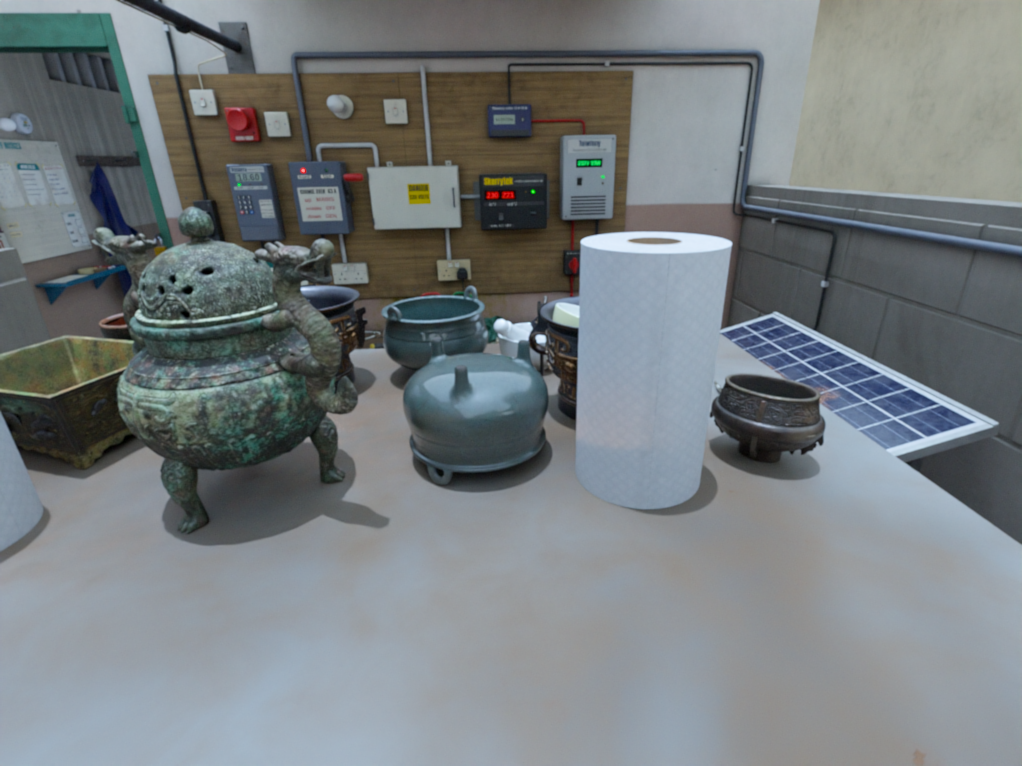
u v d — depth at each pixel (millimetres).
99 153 3341
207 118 2066
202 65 2009
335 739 289
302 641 349
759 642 342
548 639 347
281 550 433
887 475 518
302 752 283
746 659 331
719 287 415
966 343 1308
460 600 380
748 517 461
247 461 447
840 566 404
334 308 671
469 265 2335
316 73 2037
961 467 1337
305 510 482
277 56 2018
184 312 483
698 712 300
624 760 276
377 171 2110
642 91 2166
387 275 2357
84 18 1922
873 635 346
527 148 2201
